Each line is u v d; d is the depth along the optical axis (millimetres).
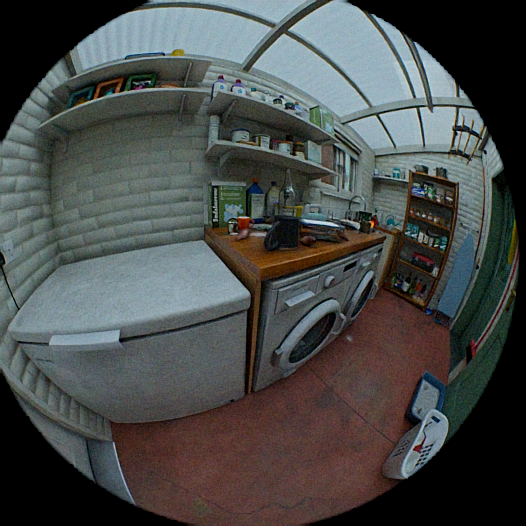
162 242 778
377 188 1781
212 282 408
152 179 634
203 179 765
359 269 743
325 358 939
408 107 364
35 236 225
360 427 358
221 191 721
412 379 471
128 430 306
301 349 778
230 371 478
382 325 1130
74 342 152
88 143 353
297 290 475
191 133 628
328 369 842
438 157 638
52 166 250
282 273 408
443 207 816
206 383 445
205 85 511
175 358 336
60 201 366
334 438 356
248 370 595
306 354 738
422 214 1103
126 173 549
